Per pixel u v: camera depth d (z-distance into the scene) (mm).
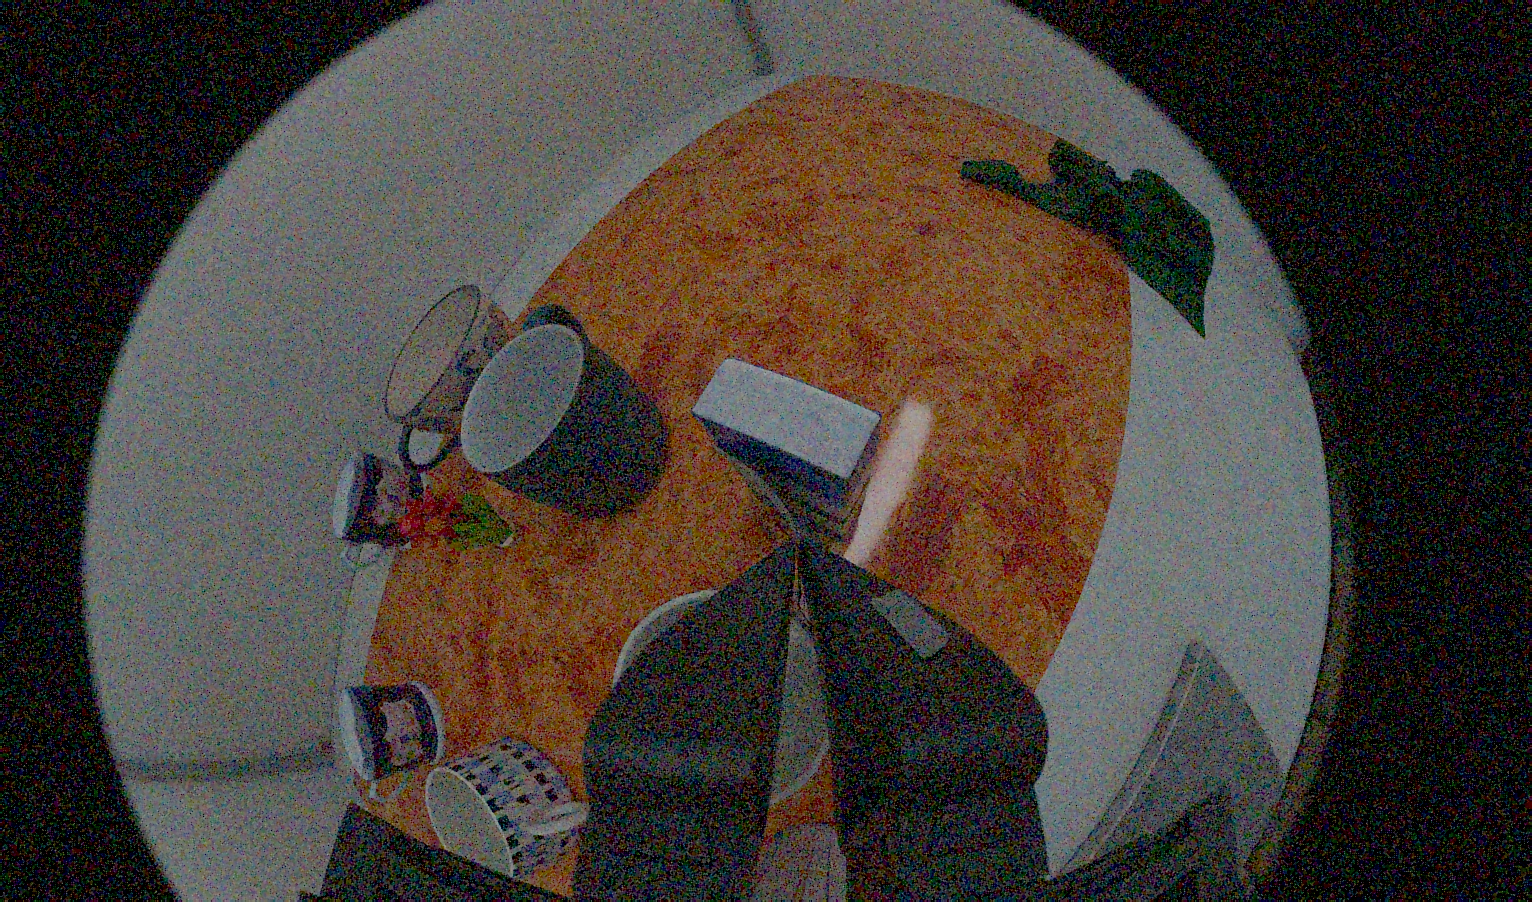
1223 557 115
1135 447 152
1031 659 168
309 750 346
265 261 89
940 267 202
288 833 211
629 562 243
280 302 135
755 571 83
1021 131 168
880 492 204
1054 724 159
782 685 81
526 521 273
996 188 186
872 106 233
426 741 259
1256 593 92
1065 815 144
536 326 181
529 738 253
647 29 141
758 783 69
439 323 238
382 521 265
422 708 268
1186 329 121
